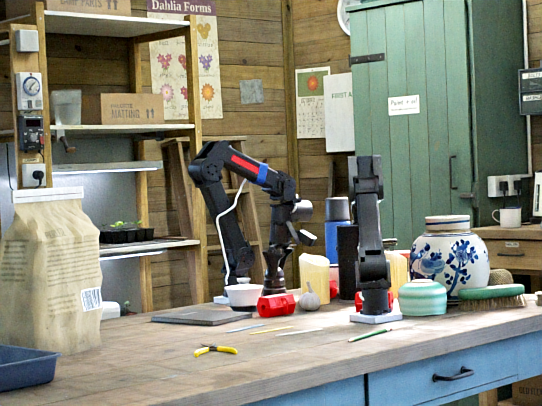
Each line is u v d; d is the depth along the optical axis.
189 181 5.234
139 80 4.958
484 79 4.444
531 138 4.656
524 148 4.647
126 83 4.976
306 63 5.613
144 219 4.976
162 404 1.722
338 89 5.280
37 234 2.147
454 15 4.425
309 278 2.804
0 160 4.509
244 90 5.483
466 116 4.411
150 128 4.494
